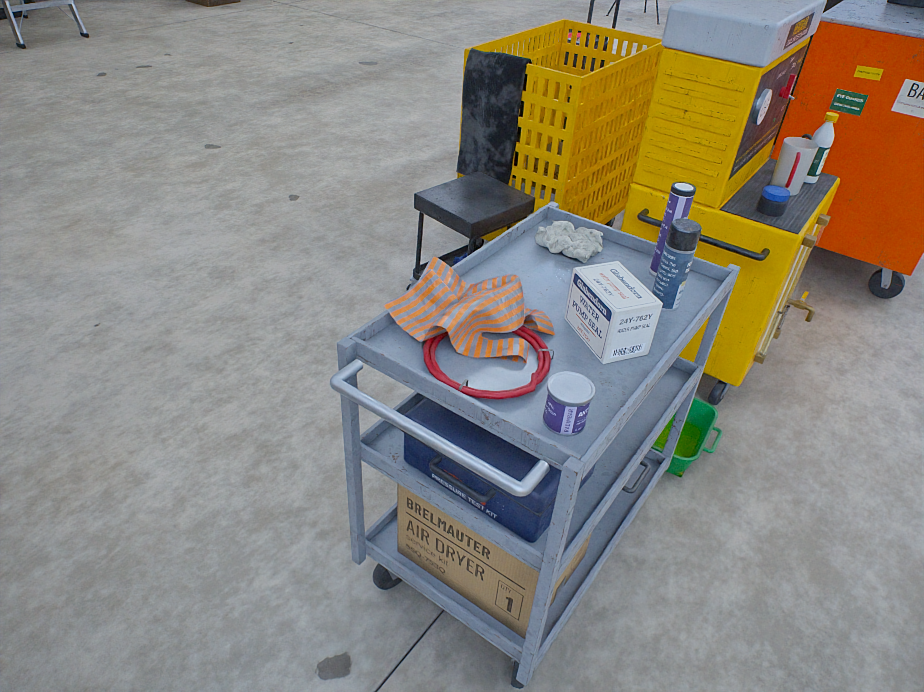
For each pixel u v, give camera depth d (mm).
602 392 1305
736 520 2159
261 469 2215
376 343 1387
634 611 1884
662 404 1739
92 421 2344
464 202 2720
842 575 2017
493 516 1402
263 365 2633
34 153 4075
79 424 2329
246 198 3760
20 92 4898
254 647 1742
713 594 1941
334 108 5004
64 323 2773
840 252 3228
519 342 1381
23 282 2989
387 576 1844
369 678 1696
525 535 1363
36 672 1662
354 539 1698
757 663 1784
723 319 2381
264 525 2042
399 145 4503
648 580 1966
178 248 3294
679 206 1536
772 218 2182
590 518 1392
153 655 1711
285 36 6546
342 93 5287
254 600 1846
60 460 2198
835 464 2381
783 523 2160
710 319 1742
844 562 2054
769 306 2260
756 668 1773
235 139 4426
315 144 4435
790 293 2710
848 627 1882
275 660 1719
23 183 3752
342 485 2181
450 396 1237
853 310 3192
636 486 1850
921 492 2299
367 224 3598
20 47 5750
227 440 2309
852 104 2914
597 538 1832
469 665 1737
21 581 1852
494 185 2866
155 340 2718
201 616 1801
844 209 3128
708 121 2102
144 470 2185
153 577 1884
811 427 2527
